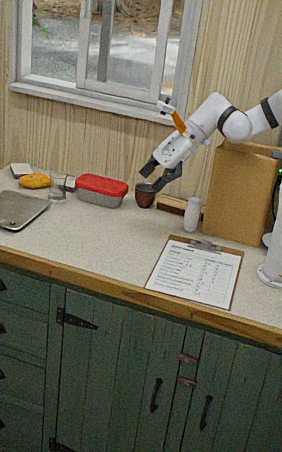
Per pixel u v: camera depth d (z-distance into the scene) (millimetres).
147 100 1908
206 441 1666
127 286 1505
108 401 1737
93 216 1830
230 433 1622
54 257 1591
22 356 1787
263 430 1577
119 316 1590
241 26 1683
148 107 1906
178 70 1860
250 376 1519
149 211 1905
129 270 1574
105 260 1606
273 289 1568
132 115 1881
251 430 1592
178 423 1675
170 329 1548
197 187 1938
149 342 1591
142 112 1874
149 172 1648
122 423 1755
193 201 1762
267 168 1666
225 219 1779
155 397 1613
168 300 1475
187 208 1781
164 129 1895
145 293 1491
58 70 7161
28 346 1760
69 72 7137
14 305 1711
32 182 1934
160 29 1799
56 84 1991
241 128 1507
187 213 1782
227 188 1735
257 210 1726
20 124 2078
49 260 1575
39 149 2093
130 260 1620
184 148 1544
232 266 1642
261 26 1664
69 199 1919
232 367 1530
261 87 1733
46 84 2002
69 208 1861
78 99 1927
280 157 1645
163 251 1674
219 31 1710
